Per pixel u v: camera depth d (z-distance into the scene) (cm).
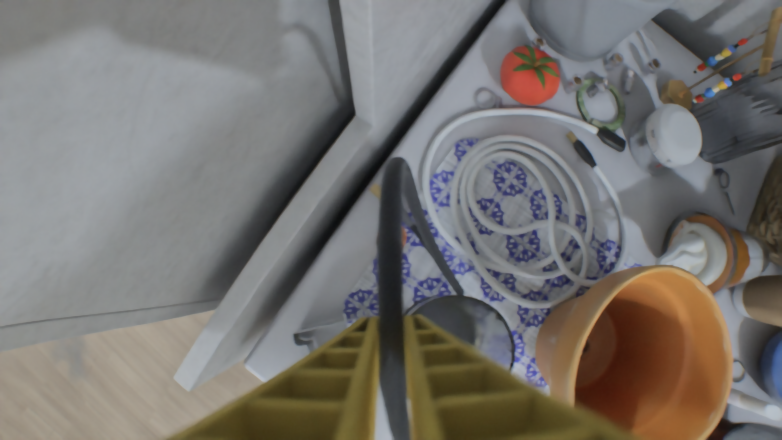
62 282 14.0
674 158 31.3
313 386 5.3
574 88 35.7
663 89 37.4
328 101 31.1
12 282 11.3
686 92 36.1
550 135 37.1
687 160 31.0
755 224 34.9
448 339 7.0
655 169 34.8
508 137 36.3
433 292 35.1
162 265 22.5
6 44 7.5
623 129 37.2
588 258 34.3
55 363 114.9
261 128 24.0
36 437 111.5
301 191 30.9
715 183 36.6
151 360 115.8
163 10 11.2
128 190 15.6
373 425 6.0
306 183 31.0
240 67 17.8
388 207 9.6
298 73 23.6
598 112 37.4
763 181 36.6
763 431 27.1
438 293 35.1
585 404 29.7
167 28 11.9
